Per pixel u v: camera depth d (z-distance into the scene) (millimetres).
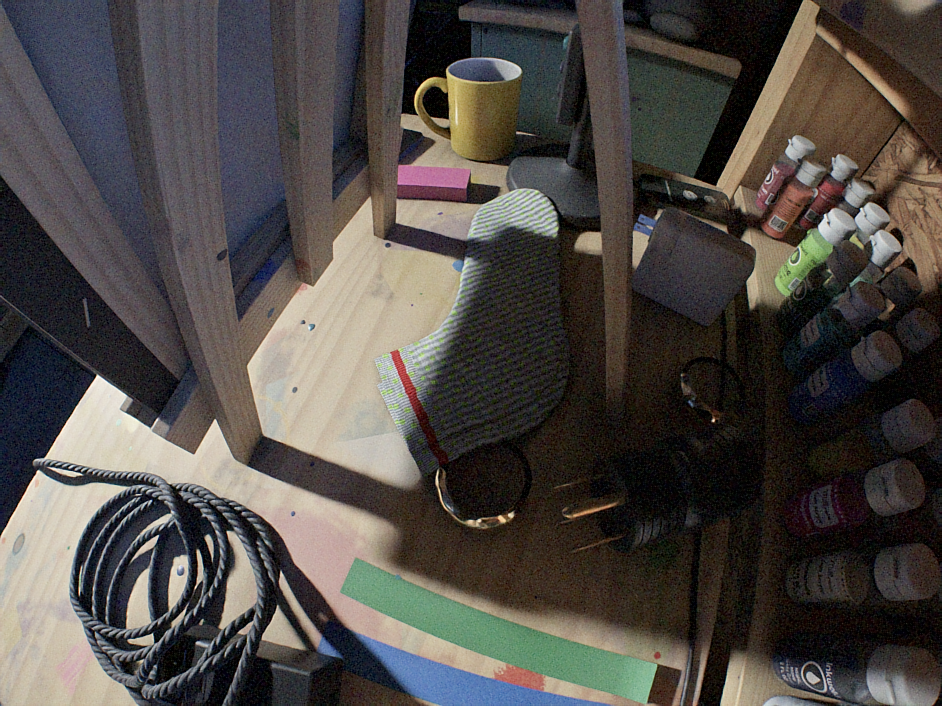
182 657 147
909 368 244
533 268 330
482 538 230
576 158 365
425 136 452
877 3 74
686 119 547
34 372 1090
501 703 180
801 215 382
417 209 378
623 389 228
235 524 213
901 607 149
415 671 188
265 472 245
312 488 241
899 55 68
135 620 185
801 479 241
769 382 282
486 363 283
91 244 85
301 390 277
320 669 161
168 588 199
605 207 129
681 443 205
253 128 155
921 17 58
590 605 209
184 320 131
